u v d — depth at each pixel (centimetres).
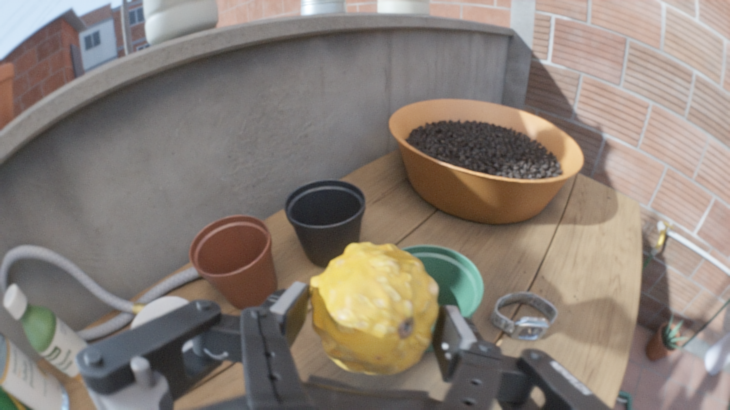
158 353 5.1
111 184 25.5
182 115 30.2
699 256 60.5
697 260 61.6
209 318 7.5
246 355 5.6
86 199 23.0
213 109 33.3
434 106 58.5
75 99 16.7
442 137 52.2
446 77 71.7
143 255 32.1
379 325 10.1
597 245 36.9
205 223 39.0
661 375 63.4
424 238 40.7
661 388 57.1
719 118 38.9
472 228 42.0
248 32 29.7
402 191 50.2
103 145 23.0
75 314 23.1
